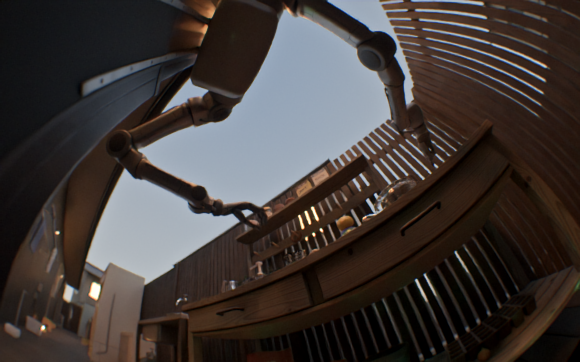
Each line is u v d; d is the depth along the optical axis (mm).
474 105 706
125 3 87
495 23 257
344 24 426
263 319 501
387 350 450
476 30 377
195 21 324
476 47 443
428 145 686
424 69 965
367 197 1089
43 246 1412
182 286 1846
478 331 240
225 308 615
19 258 620
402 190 553
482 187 307
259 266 968
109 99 140
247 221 652
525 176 218
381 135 1352
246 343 948
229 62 437
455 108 889
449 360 206
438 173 412
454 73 711
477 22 342
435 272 643
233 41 405
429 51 789
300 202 1300
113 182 2263
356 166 1192
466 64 577
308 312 455
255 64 453
